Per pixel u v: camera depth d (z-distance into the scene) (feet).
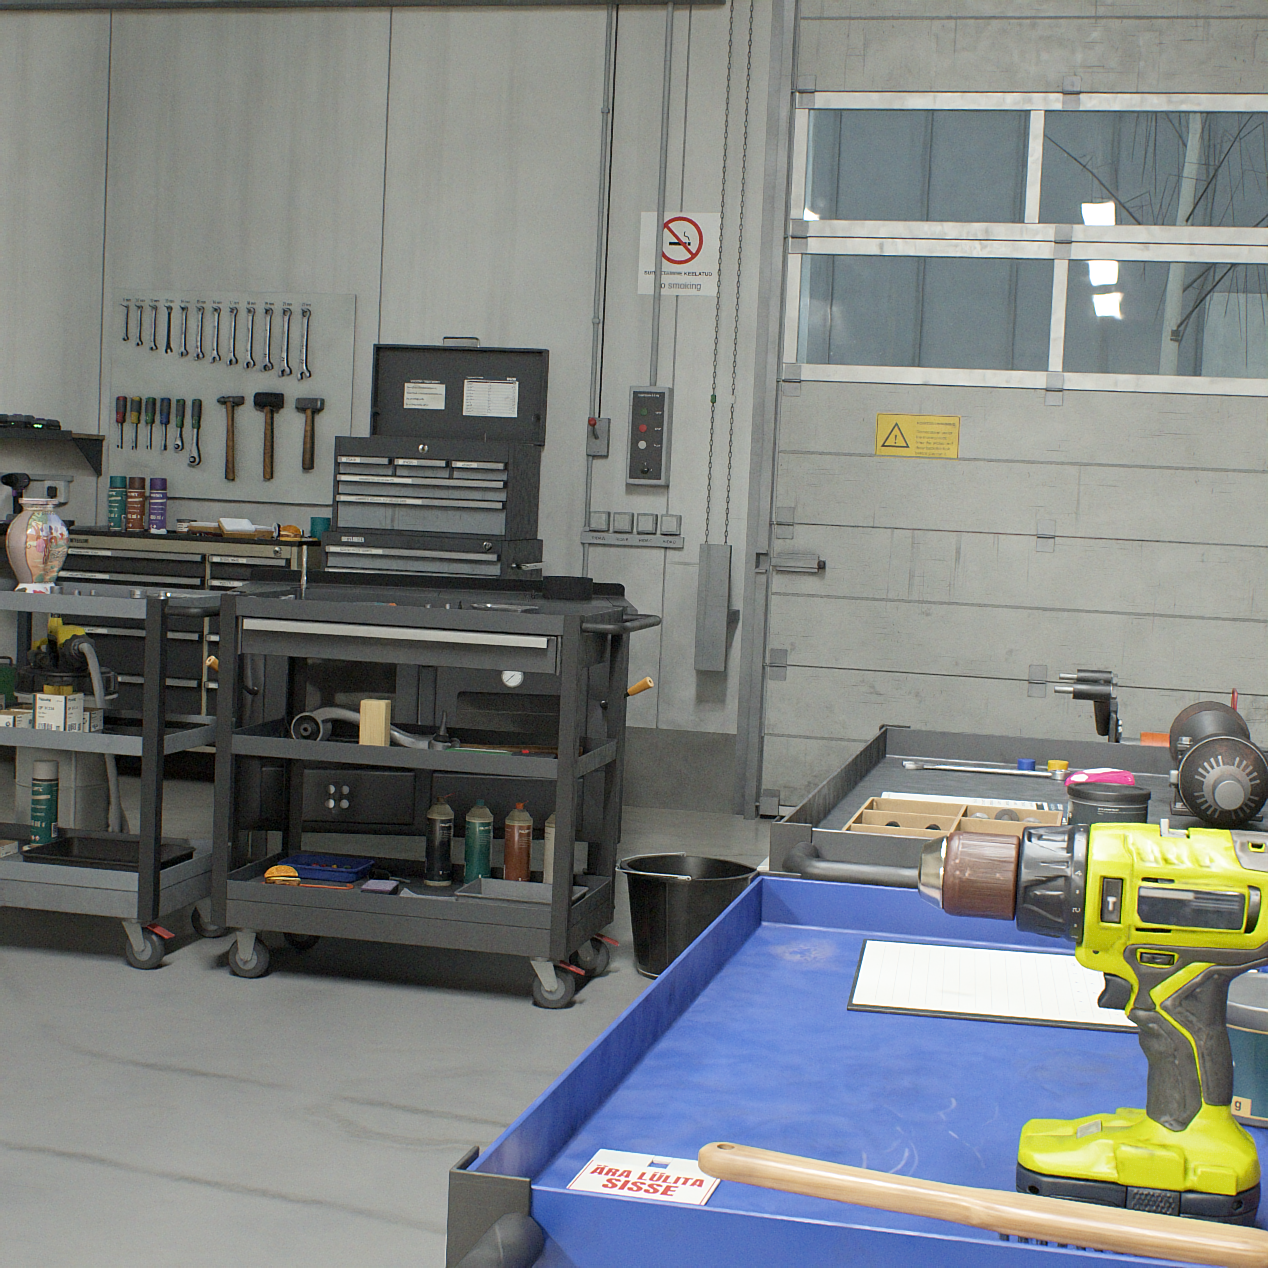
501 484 24.455
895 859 6.222
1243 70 23.632
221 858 16.030
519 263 25.819
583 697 19.220
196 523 26.370
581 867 21.600
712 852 22.854
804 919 5.613
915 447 24.690
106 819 19.180
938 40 24.367
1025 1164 3.388
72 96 27.019
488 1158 3.205
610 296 25.588
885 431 24.758
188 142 26.699
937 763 9.000
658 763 25.784
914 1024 4.634
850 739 25.056
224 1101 13.043
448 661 15.551
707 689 25.595
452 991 16.121
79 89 26.992
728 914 5.151
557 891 15.446
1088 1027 4.648
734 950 5.264
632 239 25.487
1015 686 24.590
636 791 25.866
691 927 16.589
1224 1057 3.359
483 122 25.820
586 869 21.348
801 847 6.163
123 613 16.054
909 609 24.815
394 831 19.330
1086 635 24.375
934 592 24.739
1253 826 7.590
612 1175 3.502
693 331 25.384
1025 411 24.386
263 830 19.249
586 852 22.495
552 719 19.226
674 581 25.611
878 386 24.749
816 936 5.514
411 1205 11.335
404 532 24.863
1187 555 24.070
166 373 26.838
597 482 25.756
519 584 21.200
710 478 24.617
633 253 25.494
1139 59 23.878
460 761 15.567
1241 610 23.971
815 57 24.695
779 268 24.806
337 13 26.160
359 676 19.080
